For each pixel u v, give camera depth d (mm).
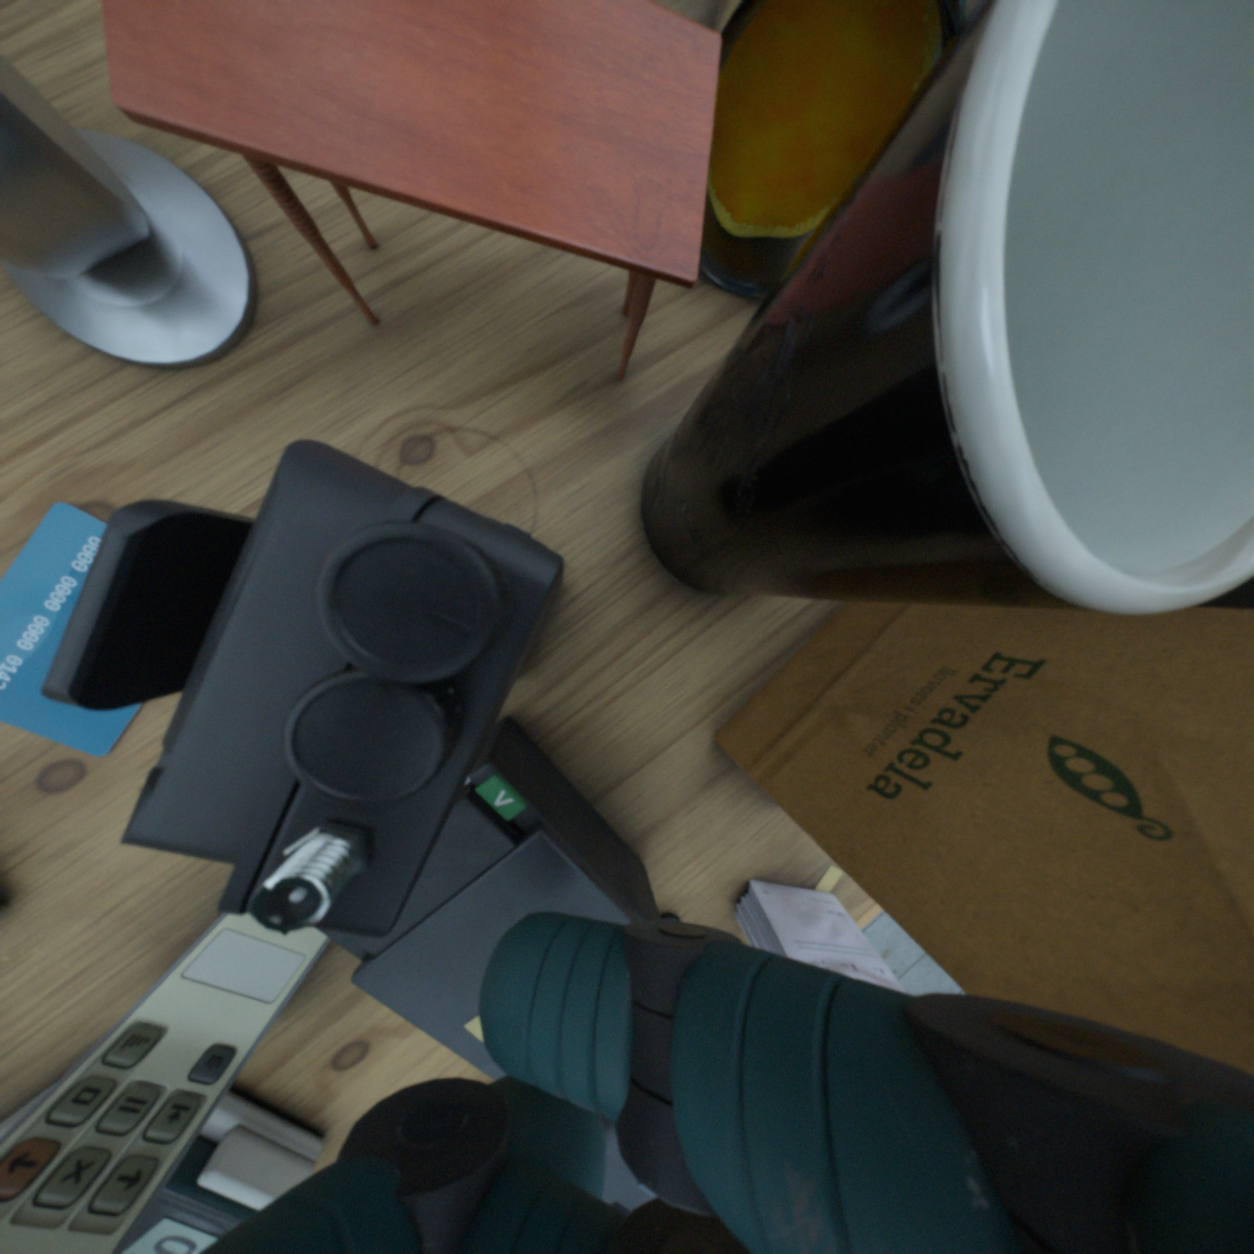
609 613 154
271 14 60
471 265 123
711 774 179
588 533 147
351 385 121
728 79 100
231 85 60
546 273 129
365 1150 56
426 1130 60
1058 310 68
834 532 57
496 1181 56
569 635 152
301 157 64
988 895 73
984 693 102
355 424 123
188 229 102
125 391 109
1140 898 60
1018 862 73
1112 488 64
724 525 85
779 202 126
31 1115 82
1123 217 57
